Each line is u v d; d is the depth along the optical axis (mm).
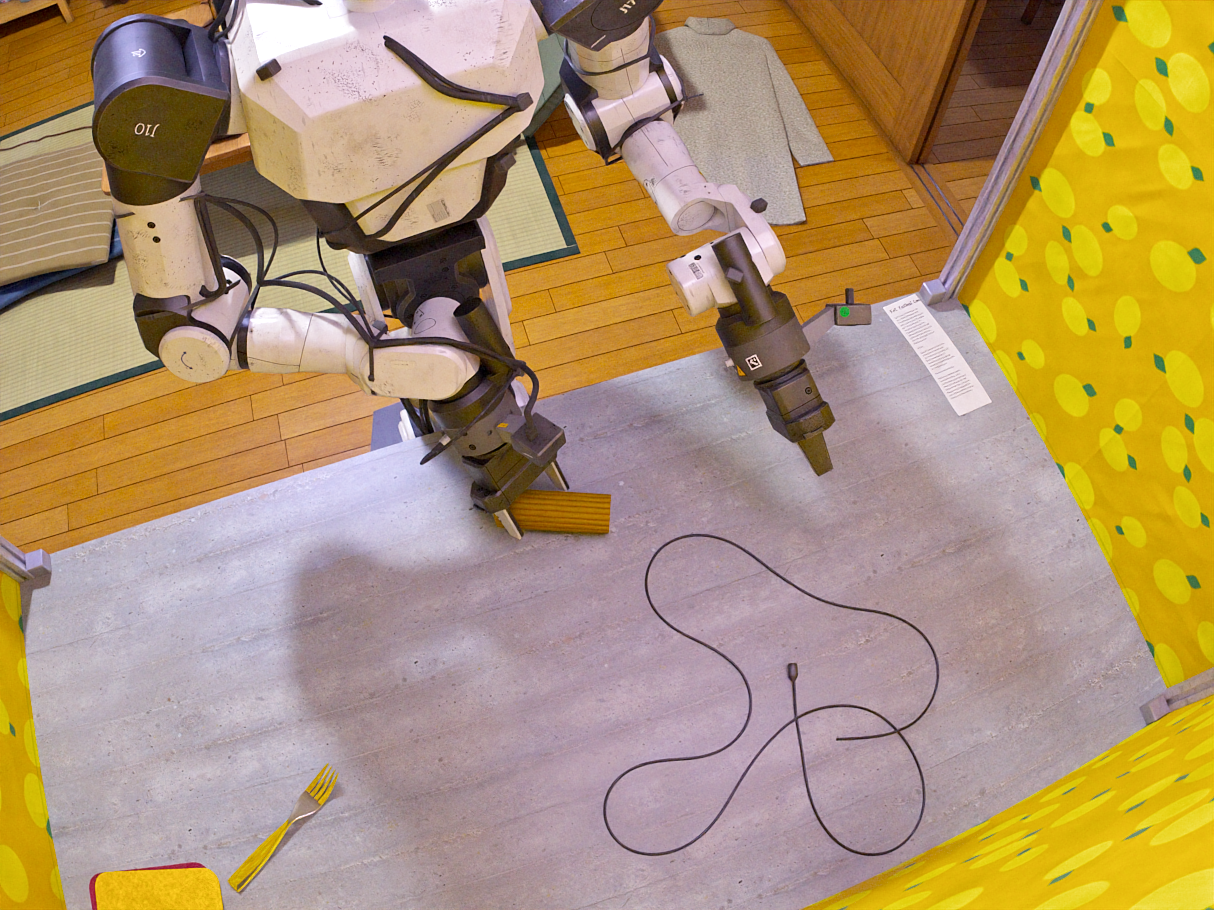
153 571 1092
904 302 1305
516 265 2299
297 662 1045
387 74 678
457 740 1007
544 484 1160
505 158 804
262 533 1122
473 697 1032
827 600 1088
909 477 1171
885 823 963
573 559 1114
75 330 2208
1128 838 472
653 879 936
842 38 2609
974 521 1142
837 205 2425
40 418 2083
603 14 761
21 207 2260
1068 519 1143
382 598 1086
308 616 1072
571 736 1012
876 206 2429
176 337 836
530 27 722
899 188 2466
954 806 969
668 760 997
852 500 1154
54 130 2607
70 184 2291
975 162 2536
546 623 1075
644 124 1009
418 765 992
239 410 2099
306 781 978
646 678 1046
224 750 990
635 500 1151
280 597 1082
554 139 2524
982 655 1057
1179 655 991
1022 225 1099
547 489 1157
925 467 1178
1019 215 1098
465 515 1139
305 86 661
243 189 2436
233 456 2041
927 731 1013
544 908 919
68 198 2262
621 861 946
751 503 1151
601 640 1066
